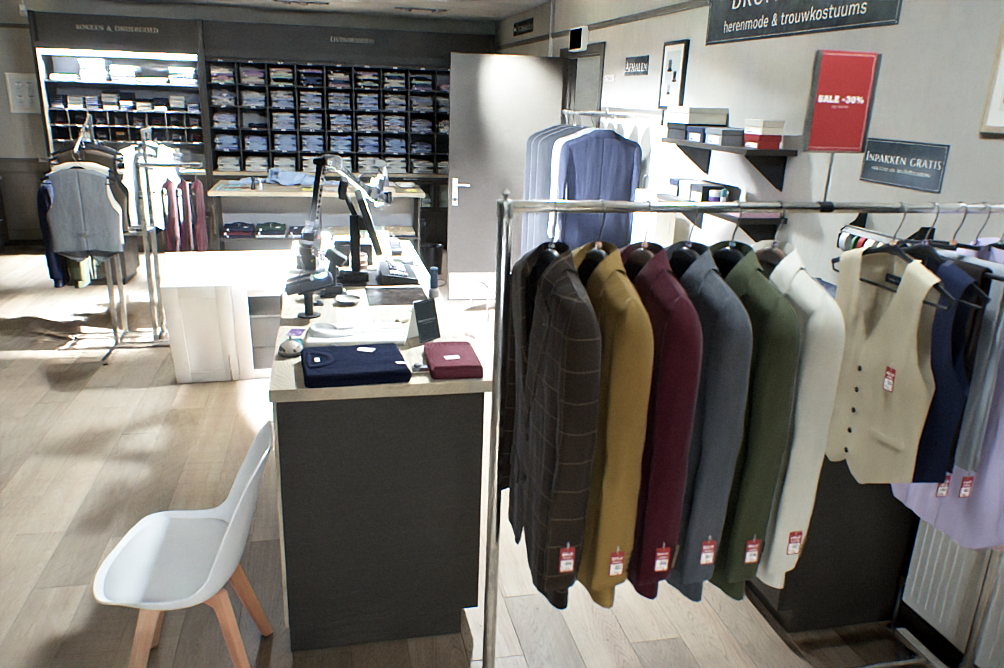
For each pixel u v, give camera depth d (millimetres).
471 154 6687
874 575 2779
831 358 1588
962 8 2509
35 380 4851
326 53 8437
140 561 2288
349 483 2451
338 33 8401
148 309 6452
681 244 1787
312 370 2342
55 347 5459
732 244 1744
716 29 4053
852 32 3029
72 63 8268
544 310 1575
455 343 2668
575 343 1467
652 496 1623
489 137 6670
